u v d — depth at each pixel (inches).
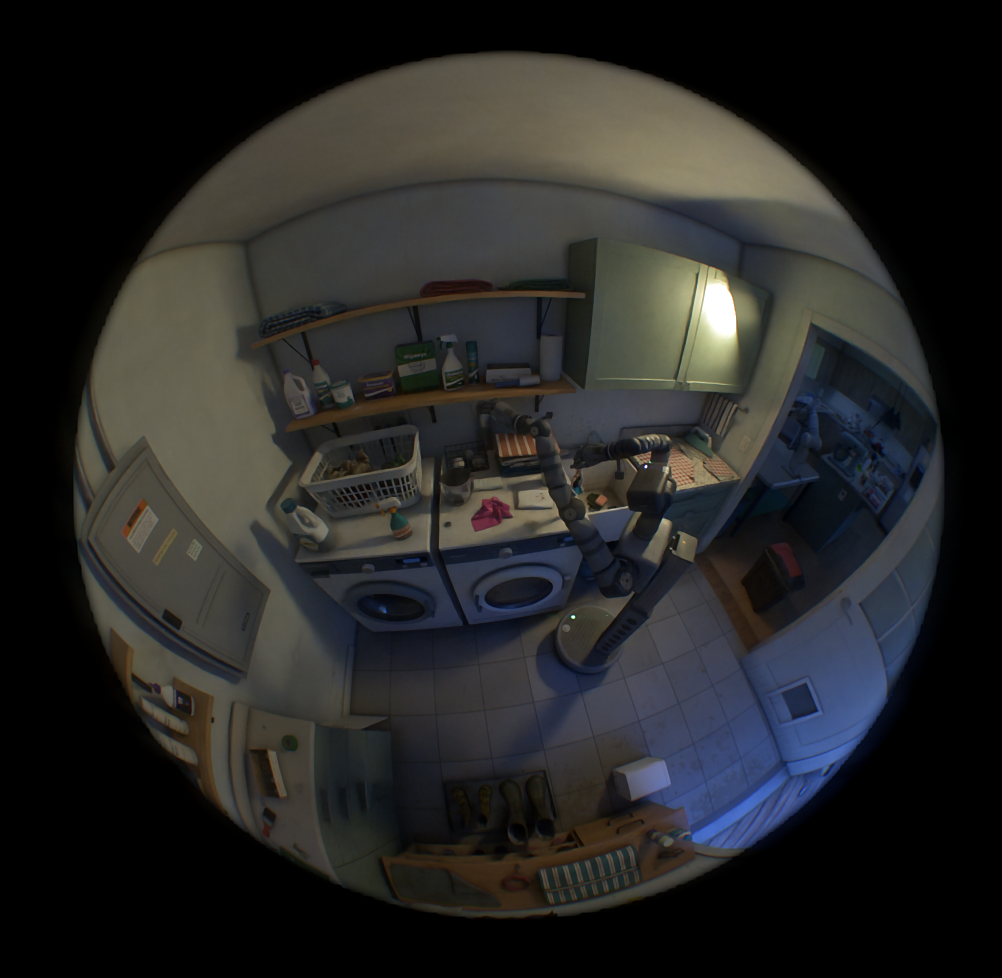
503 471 55.41
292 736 20.25
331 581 45.73
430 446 65.31
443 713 50.66
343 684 50.81
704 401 68.70
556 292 36.65
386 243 34.60
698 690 49.22
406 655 61.53
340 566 42.50
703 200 23.84
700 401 68.53
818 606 33.85
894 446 63.39
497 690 55.41
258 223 20.26
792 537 81.63
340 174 17.56
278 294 34.42
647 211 34.50
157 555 13.73
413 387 48.81
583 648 55.43
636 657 59.22
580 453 36.79
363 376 46.94
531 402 62.06
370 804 24.06
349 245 32.97
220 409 28.92
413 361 45.53
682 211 32.24
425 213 32.35
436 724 48.50
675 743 40.29
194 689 11.81
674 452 68.40
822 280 21.64
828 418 113.22
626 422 70.00
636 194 30.22
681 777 33.08
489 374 49.81
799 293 29.01
